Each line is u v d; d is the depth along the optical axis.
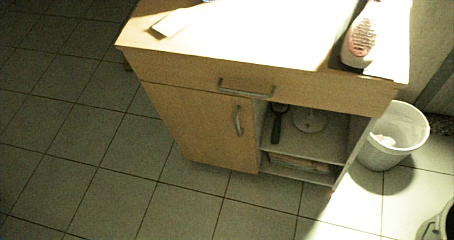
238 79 0.728
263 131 1.109
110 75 1.713
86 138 1.522
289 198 1.255
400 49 0.625
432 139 1.306
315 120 1.079
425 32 0.916
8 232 1.328
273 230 1.201
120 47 0.736
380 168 1.224
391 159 1.126
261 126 1.072
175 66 0.752
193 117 0.966
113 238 1.261
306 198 1.247
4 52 1.917
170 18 0.748
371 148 1.133
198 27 0.728
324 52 0.645
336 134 1.068
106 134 1.520
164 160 1.410
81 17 1.997
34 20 2.041
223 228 1.228
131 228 1.272
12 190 1.428
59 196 1.384
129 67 1.703
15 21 2.061
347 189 1.245
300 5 0.724
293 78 0.670
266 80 0.702
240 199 1.278
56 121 1.598
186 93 0.850
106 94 1.648
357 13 0.684
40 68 1.808
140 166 1.410
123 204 1.329
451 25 0.874
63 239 1.284
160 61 0.751
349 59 0.589
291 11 0.717
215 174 1.346
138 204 1.320
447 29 0.888
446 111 1.319
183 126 1.045
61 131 1.562
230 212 1.256
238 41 0.690
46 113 1.633
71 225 1.310
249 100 0.794
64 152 1.497
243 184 1.308
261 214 1.237
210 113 0.912
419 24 0.898
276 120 1.106
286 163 1.219
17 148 1.543
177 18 0.745
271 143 1.081
